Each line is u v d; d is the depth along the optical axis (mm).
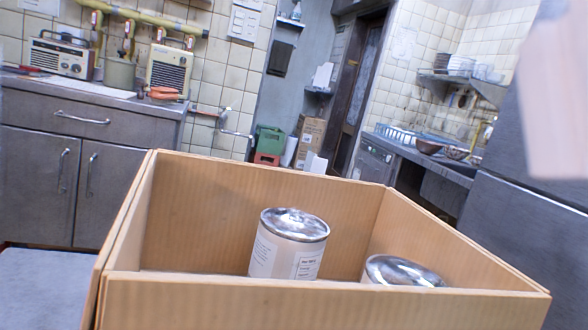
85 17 1432
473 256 326
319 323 201
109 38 1472
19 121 1105
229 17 1554
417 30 2692
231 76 1626
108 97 1130
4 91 1073
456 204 1741
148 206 381
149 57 1317
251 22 1552
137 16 1415
